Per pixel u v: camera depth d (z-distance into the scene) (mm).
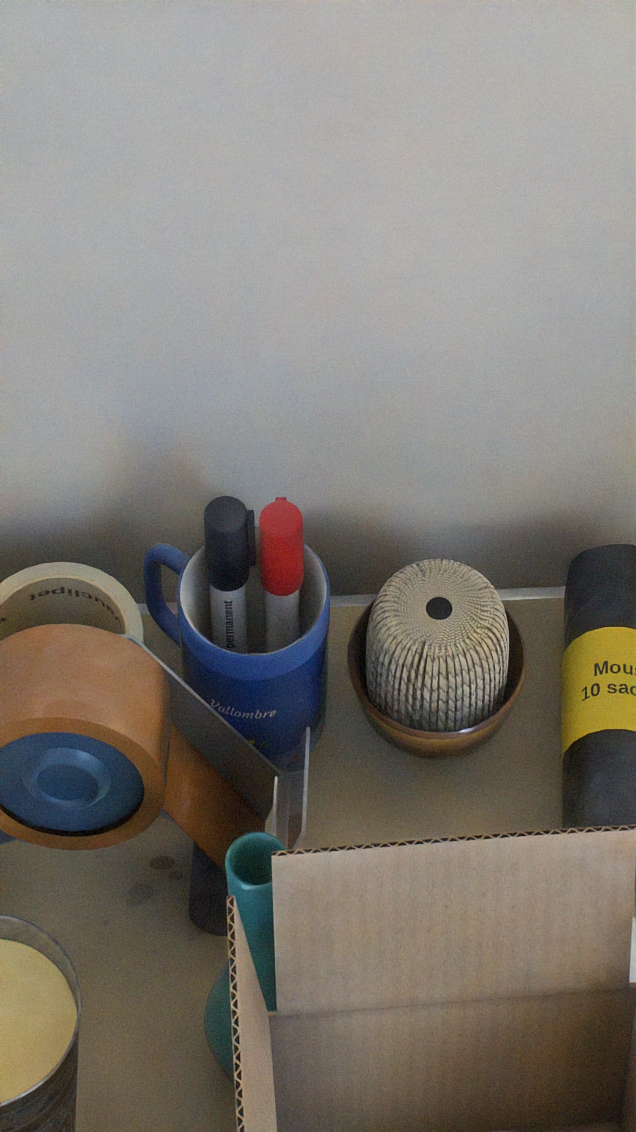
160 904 1496
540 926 1313
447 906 1301
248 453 1566
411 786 1539
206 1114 1427
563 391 1545
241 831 1474
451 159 1425
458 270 1478
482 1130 1416
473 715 1512
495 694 1516
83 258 1459
